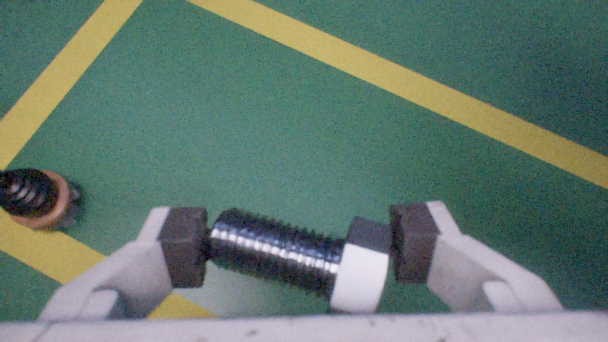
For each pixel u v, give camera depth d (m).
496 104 0.432
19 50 0.422
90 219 0.366
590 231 0.389
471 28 0.465
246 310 0.347
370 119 0.417
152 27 0.441
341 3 0.467
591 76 0.452
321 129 0.410
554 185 0.404
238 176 0.388
